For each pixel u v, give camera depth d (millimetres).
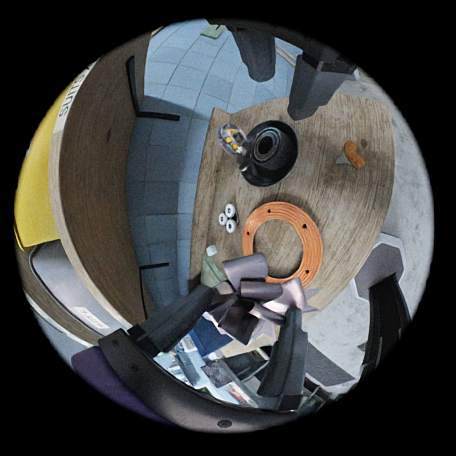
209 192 550
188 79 227
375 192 91
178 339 58
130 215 413
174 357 1005
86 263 83
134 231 451
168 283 699
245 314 84
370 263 329
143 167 363
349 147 109
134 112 197
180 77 206
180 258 662
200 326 534
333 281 171
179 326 63
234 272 82
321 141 164
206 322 570
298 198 244
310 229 210
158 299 717
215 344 442
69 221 56
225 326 71
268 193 317
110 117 86
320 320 711
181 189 494
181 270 708
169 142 368
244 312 85
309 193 219
